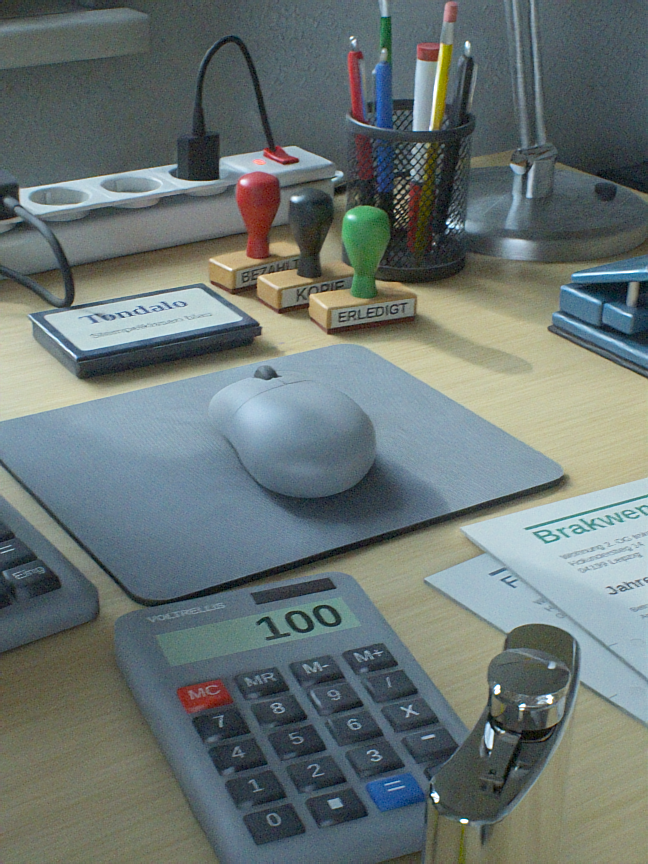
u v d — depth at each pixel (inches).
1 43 43.55
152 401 31.20
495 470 28.87
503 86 57.36
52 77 46.57
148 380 32.50
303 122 52.65
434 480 28.44
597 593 25.04
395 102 39.28
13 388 31.95
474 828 14.83
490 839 14.93
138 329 33.54
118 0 46.88
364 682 21.71
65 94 47.04
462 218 38.40
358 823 19.32
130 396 31.39
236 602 23.37
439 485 28.27
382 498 27.75
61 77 46.75
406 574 25.71
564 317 35.11
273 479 27.23
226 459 28.97
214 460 28.92
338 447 27.17
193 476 28.32
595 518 27.30
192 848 19.54
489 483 28.39
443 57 35.81
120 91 48.10
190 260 39.27
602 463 29.60
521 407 31.80
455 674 23.14
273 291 35.96
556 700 15.83
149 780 20.72
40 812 20.08
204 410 30.88
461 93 37.40
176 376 32.73
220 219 40.53
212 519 26.89
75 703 22.23
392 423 30.58
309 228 35.67
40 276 37.93
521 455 29.46
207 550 25.93
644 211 41.94
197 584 24.94
